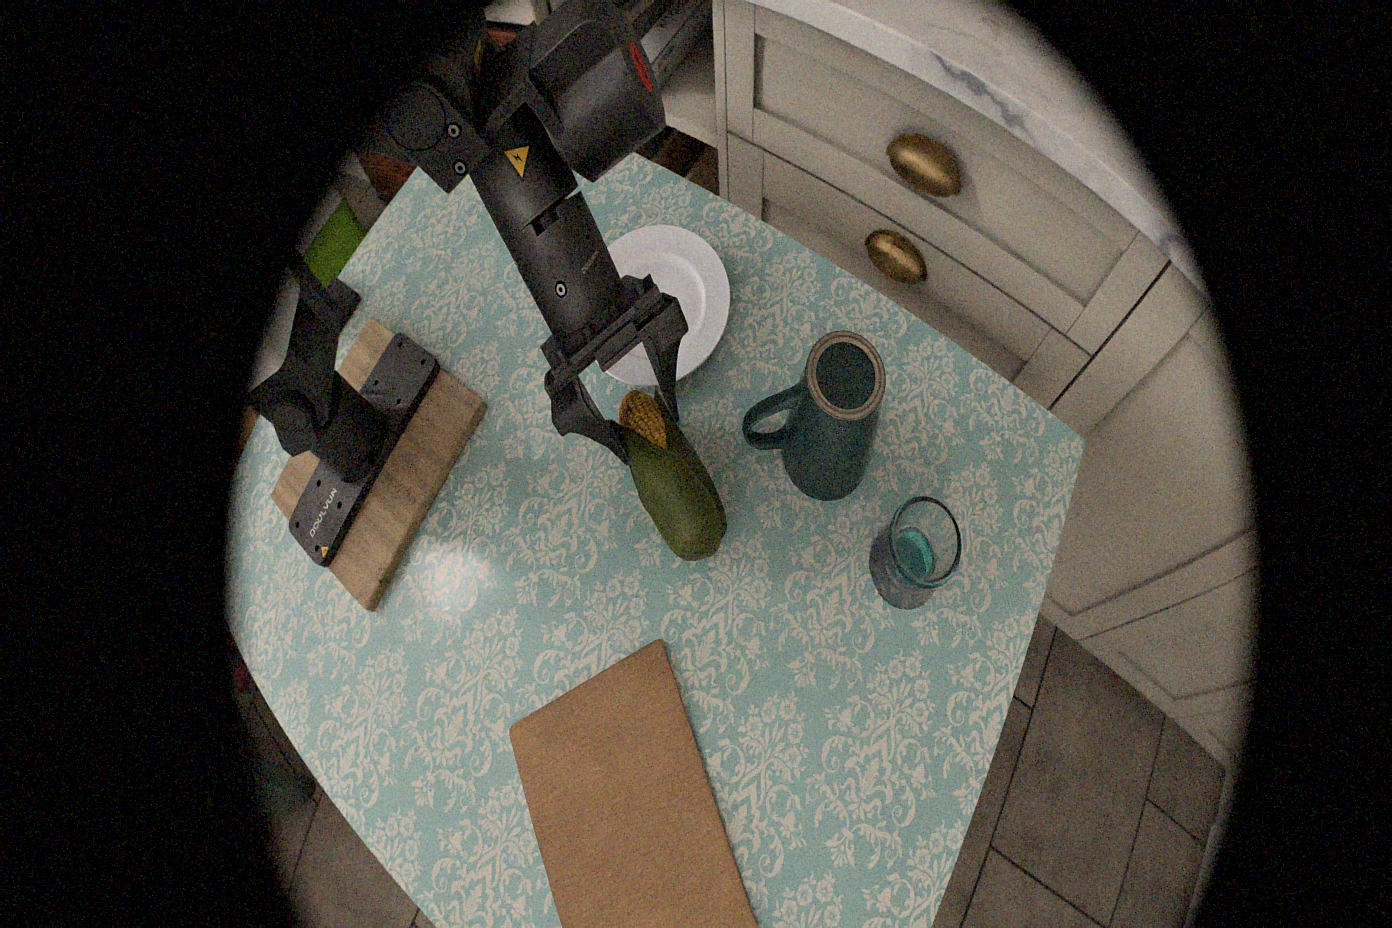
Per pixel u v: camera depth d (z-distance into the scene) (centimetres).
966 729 38.9
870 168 57.6
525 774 37.7
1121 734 115.4
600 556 41.9
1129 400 58.8
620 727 38.4
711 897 35.9
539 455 43.9
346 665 39.8
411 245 49.7
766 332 46.7
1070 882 108.1
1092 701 117.3
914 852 36.9
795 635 40.5
